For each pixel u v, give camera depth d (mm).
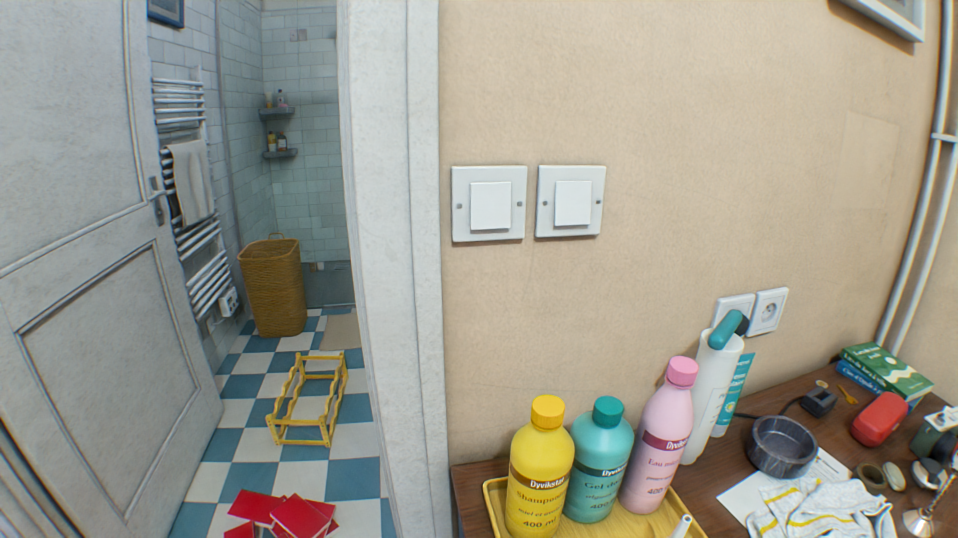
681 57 416
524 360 510
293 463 1340
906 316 653
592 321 513
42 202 658
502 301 473
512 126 406
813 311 638
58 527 553
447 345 478
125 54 933
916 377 542
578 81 403
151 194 1135
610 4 380
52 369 652
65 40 671
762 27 423
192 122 1680
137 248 1050
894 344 704
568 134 421
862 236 610
